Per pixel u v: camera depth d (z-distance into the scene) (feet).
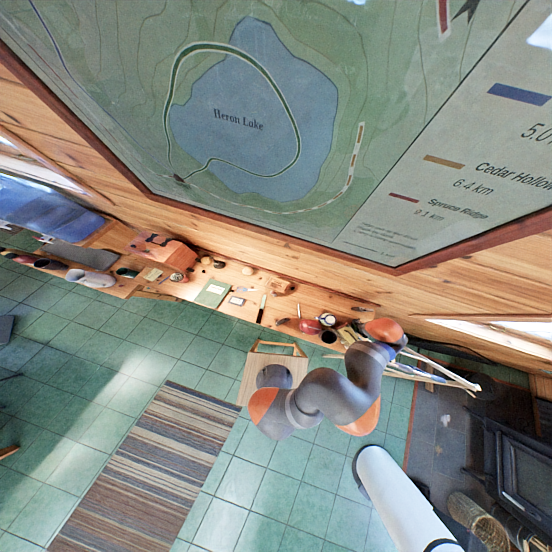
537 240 0.963
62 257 3.817
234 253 3.255
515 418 5.306
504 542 3.784
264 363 3.513
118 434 4.391
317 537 3.961
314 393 1.532
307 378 1.678
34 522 3.701
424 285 1.965
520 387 5.705
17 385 4.619
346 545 3.949
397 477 3.792
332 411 1.416
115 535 3.712
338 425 1.410
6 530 3.627
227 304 3.337
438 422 5.089
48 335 5.161
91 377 4.829
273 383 2.841
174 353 5.252
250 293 3.470
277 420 1.896
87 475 4.051
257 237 2.175
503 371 5.881
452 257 1.250
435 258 1.325
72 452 4.187
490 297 1.745
